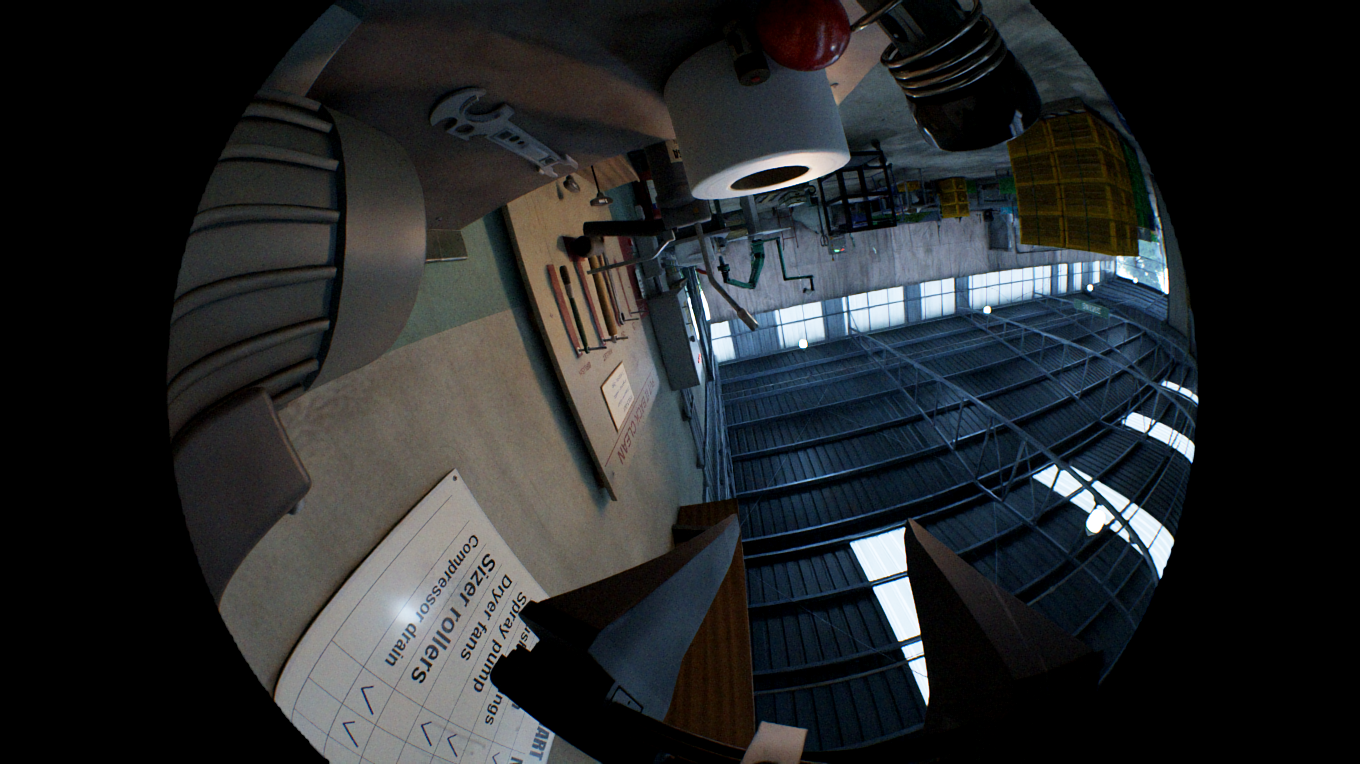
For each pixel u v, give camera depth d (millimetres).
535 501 501
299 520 140
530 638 366
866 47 158
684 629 84
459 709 202
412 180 105
